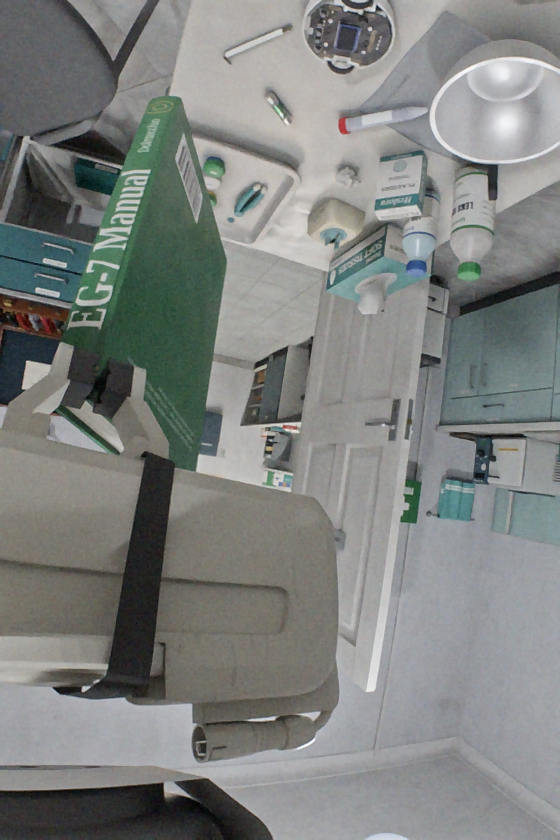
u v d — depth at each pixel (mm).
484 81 469
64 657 96
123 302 204
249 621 146
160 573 124
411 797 2346
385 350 1960
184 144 277
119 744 2144
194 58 509
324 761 2549
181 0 1119
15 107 989
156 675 130
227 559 149
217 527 153
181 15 1171
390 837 1219
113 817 86
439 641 2897
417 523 2859
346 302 2376
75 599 118
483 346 2690
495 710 2723
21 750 1968
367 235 883
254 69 517
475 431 2641
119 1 1126
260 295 3417
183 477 155
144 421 166
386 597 1687
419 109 530
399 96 526
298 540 171
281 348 4917
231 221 900
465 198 622
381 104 544
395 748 2740
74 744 2064
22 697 1992
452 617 2942
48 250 1639
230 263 2920
